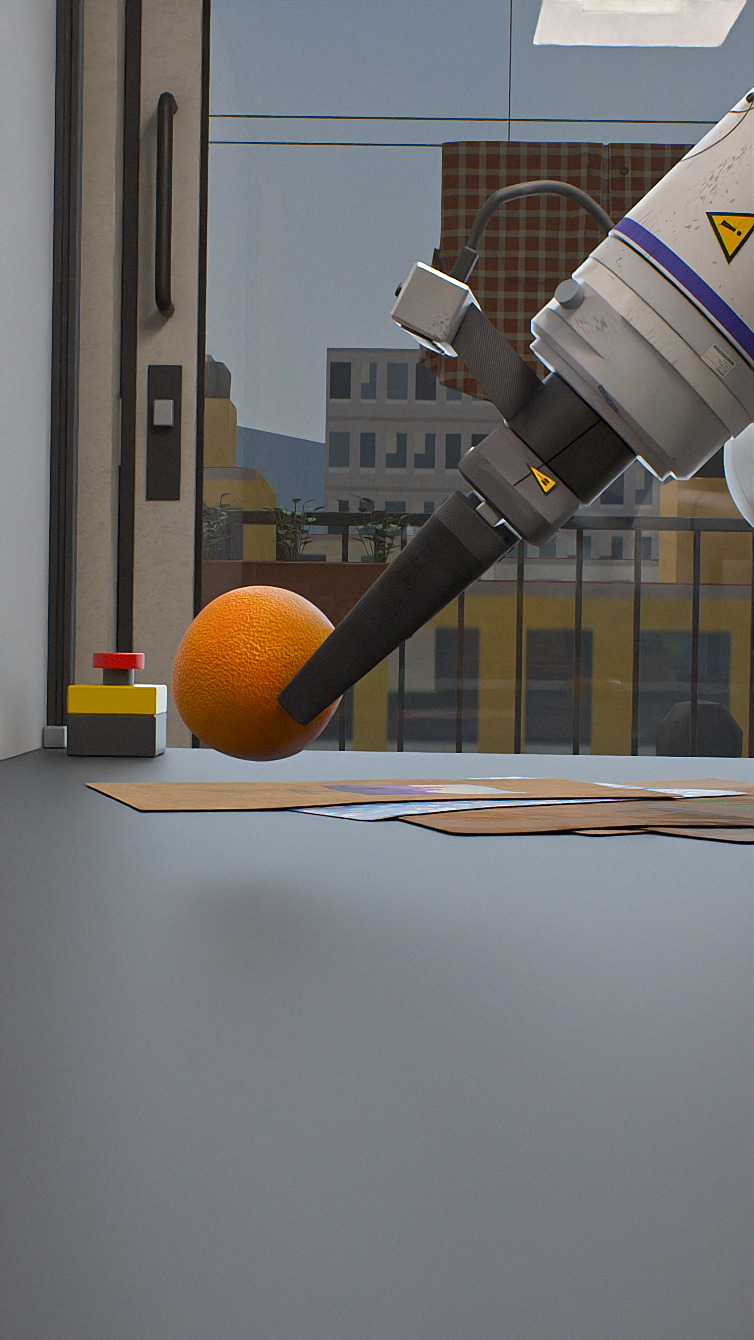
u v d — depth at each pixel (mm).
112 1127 380
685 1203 335
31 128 1527
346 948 603
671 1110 401
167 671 1791
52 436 1629
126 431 1788
